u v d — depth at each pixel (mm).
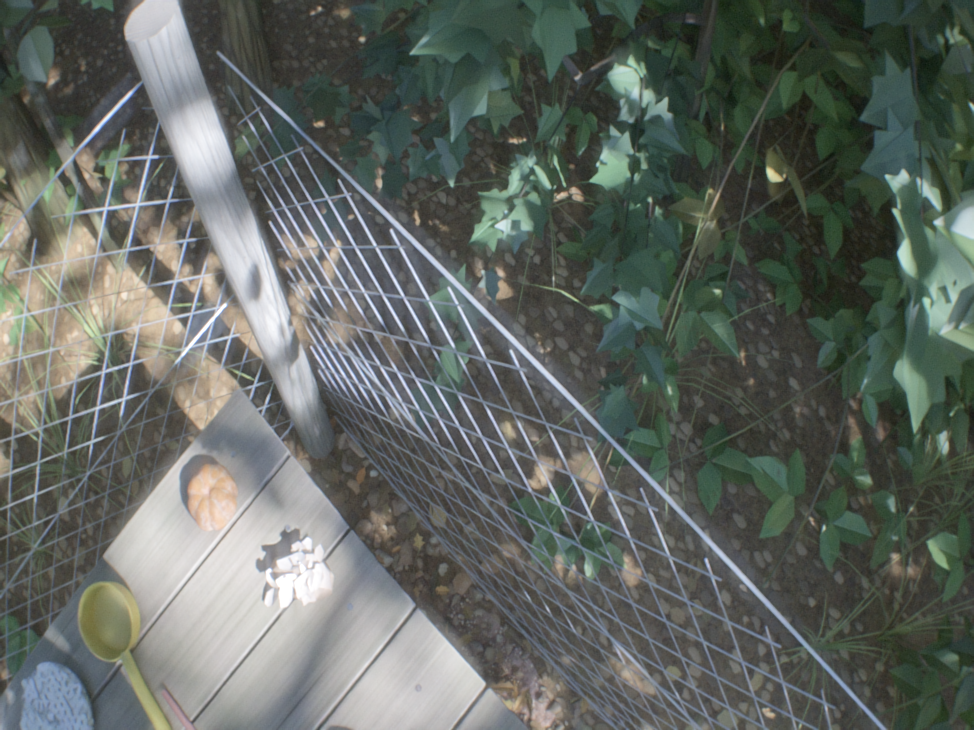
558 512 1556
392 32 1942
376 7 1051
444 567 1543
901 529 1358
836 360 1562
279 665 698
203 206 916
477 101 671
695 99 1573
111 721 668
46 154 1658
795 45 1372
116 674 689
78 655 692
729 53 1496
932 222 905
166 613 716
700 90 1549
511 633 1486
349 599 725
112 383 1560
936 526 1481
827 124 1714
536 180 1296
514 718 679
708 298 1210
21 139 1541
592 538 1554
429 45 647
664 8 1632
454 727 697
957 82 513
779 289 1747
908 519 1405
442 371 1301
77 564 1528
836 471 1563
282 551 744
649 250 1116
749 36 1382
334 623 715
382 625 715
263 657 701
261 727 674
